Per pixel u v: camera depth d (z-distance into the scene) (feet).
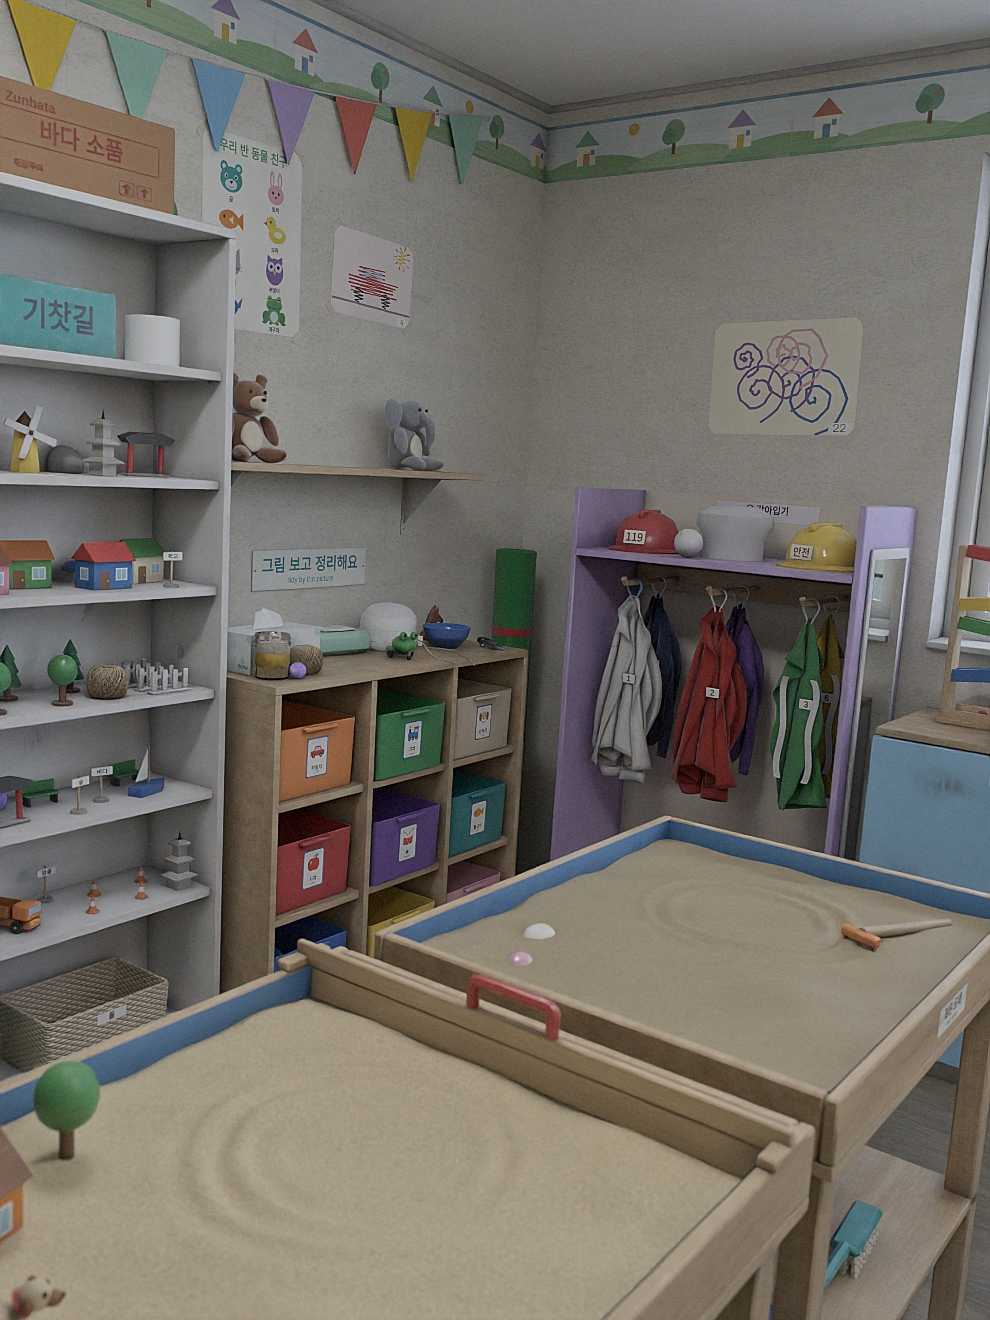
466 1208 3.352
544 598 12.408
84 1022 8.008
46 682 8.173
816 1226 3.978
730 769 10.327
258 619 8.945
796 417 10.620
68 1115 3.352
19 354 6.924
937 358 9.863
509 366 11.904
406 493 10.896
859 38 9.489
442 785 10.069
